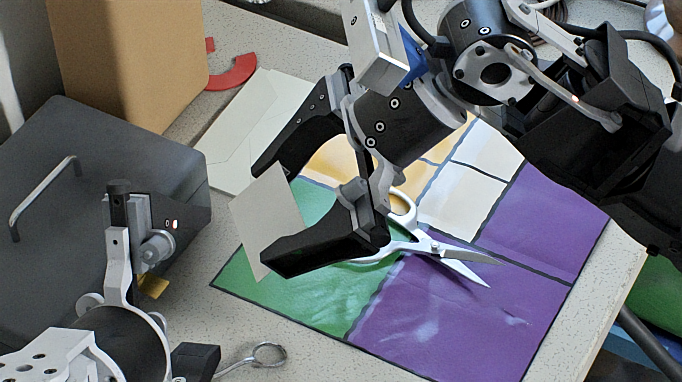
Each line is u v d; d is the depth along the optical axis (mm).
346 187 812
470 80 803
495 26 794
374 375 1123
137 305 689
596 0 1471
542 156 830
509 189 1267
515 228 1232
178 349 781
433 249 1200
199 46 1327
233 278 1197
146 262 673
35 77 1337
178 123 1340
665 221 842
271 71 1387
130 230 675
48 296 1077
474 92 815
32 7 1289
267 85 1370
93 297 680
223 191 1269
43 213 1141
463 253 1197
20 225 1132
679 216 828
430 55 855
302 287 1189
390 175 830
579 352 1137
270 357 1137
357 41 787
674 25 1396
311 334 1154
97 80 1246
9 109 1316
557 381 1117
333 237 812
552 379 1118
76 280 1089
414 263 1205
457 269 1187
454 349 1140
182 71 1315
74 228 1129
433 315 1165
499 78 810
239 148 1308
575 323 1159
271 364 1122
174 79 1306
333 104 895
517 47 786
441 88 829
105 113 1229
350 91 903
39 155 1190
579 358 1133
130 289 683
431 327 1156
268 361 1134
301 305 1175
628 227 865
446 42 809
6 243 1118
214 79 1381
